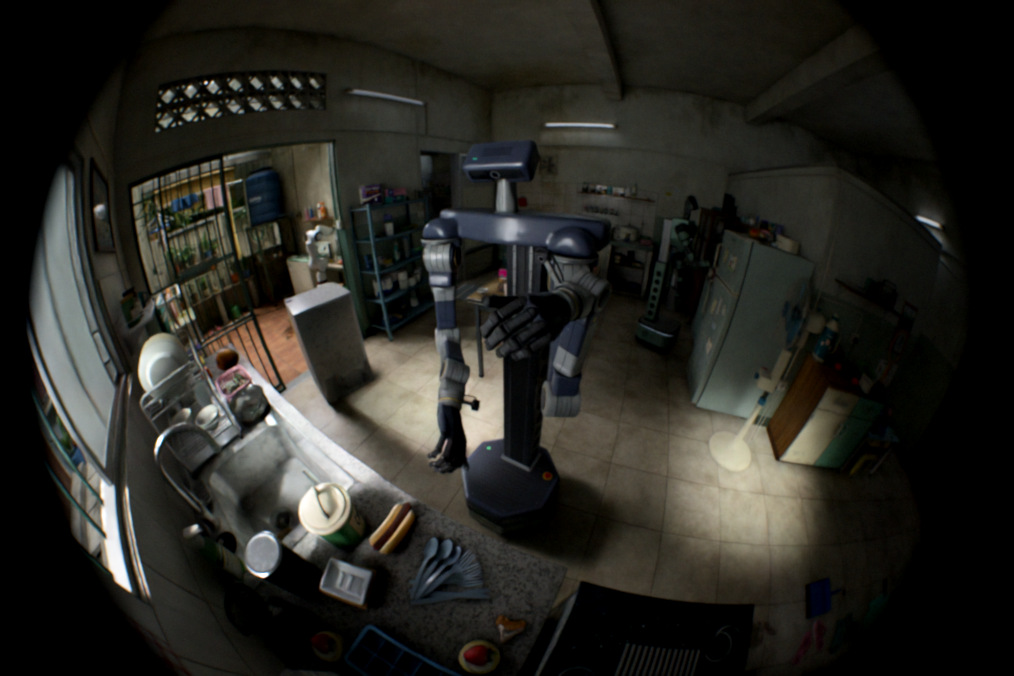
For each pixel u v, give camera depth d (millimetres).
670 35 1382
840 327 1092
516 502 1206
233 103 1382
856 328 997
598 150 3709
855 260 867
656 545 1121
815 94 819
